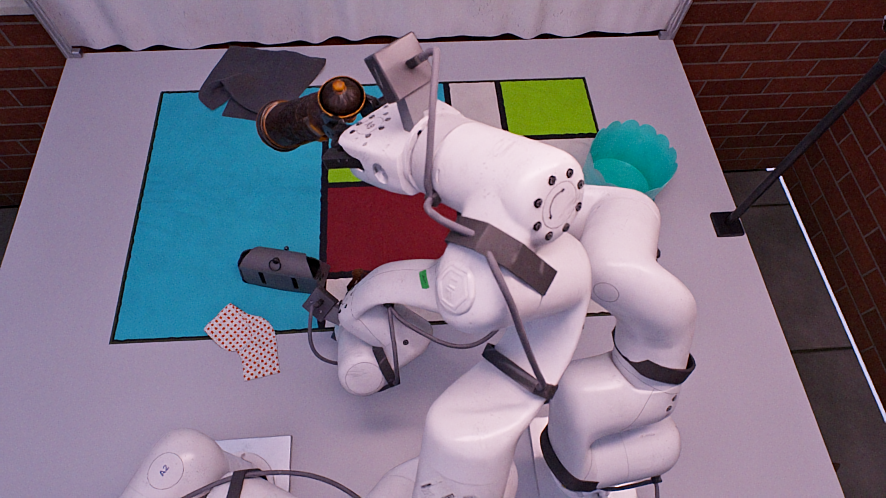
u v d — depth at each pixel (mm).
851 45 1714
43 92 1629
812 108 1973
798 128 2072
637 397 647
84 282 1140
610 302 574
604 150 1292
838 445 1798
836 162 1994
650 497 983
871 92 1830
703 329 1131
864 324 1911
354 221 1224
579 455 673
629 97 1416
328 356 1083
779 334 1131
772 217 2195
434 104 416
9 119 1715
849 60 1772
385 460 998
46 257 1164
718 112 1952
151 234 1195
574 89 1422
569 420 658
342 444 1009
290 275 1082
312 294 912
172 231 1200
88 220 1207
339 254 1186
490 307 402
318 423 1025
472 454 461
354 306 757
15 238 1182
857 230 1918
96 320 1104
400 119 515
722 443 1029
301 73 1414
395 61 444
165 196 1239
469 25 1472
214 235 1198
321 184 1266
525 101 1399
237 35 1450
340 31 1471
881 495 1732
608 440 712
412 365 1080
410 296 711
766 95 1892
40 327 1094
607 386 649
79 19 1359
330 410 1036
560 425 682
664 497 983
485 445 462
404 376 1070
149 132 1322
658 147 1229
